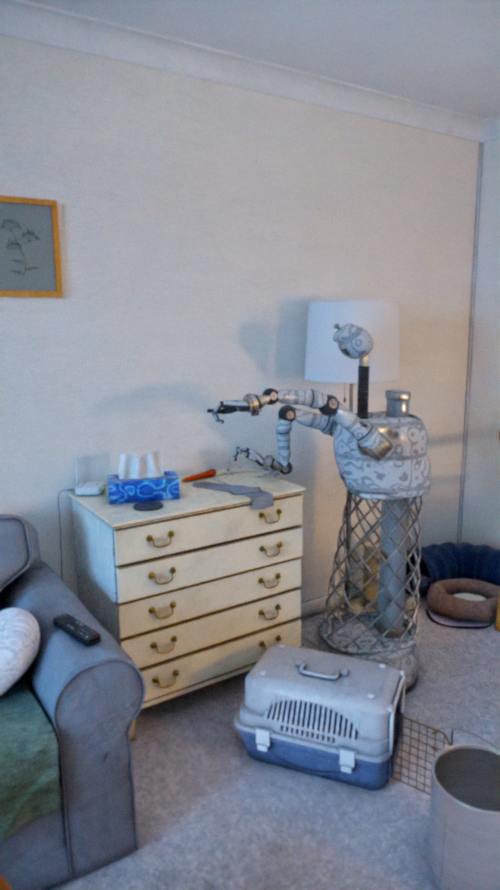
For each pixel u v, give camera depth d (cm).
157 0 191.8
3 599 198.8
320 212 273.8
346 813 182.6
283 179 260.8
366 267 293.0
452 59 237.3
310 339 257.8
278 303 269.2
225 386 261.3
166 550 205.0
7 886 109.6
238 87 243.1
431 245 314.1
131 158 224.7
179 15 201.6
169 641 211.8
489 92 272.2
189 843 172.4
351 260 287.5
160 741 214.9
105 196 221.8
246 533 221.6
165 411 248.0
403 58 236.4
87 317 225.2
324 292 281.8
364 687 194.1
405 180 297.8
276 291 267.7
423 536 345.9
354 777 190.3
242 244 255.1
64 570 235.4
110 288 228.1
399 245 302.2
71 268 219.4
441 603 297.8
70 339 223.1
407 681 239.2
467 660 264.6
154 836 174.8
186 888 158.4
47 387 221.3
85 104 213.1
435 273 318.7
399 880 160.2
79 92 211.4
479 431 343.3
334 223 278.9
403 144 293.6
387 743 186.7
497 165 315.7
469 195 323.5
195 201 240.9
